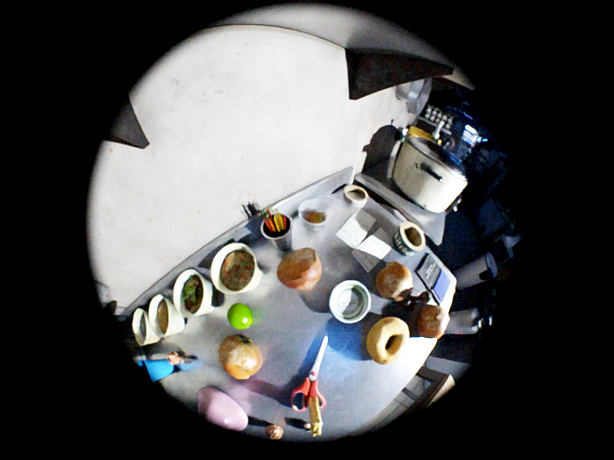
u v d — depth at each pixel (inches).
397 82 4.22
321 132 9.90
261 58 3.00
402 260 11.43
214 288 9.51
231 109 4.63
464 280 25.25
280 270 9.46
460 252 40.50
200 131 4.36
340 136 11.64
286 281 8.44
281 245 11.07
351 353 6.60
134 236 3.74
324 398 3.90
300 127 8.37
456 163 7.78
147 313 4.80
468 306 21.28
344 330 7.99
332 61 4.63
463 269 27.87
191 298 7.28
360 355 6.36
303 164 11.50
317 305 9.49
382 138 17.49
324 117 8.79
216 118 4.47
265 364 6.06
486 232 34.21
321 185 14.91
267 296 9.94
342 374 5.41
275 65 3.73
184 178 5.32
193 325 7.10
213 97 3.48
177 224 6.48
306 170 12.33
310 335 7.89
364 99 9.13
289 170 10.95
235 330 7.72
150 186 3.72
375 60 3.80
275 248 12.88
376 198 22.28
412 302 8.02
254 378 5.01
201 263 9.76
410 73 2.95
